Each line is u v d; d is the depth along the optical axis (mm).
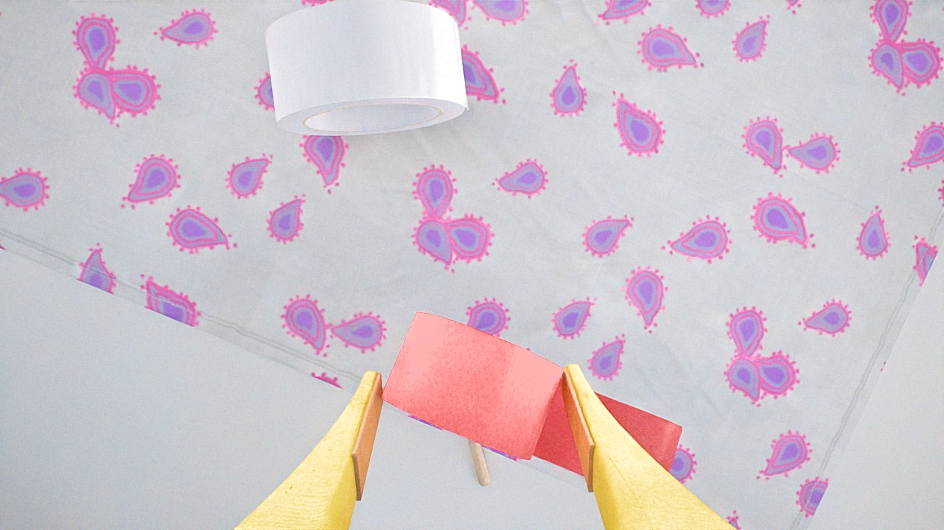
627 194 420
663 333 428
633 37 413
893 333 437
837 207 428
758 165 423
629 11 411
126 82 397
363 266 413
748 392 434
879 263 433
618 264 423
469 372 153
